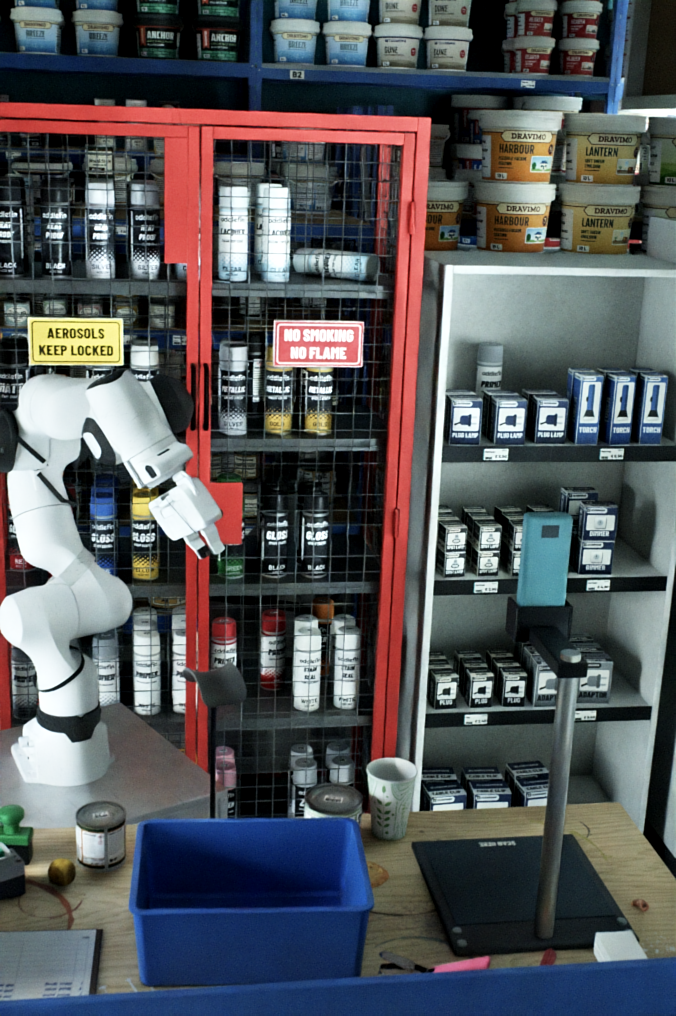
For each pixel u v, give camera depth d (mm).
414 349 2976
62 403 2225
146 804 2425
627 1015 1613
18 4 6084
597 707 3374
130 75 6669
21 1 6067
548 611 1761
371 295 2966
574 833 2063
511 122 4563
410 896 1879
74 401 2225
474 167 6558
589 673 3367
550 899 1752
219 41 6212
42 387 2262
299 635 3168
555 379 3445
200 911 1620
